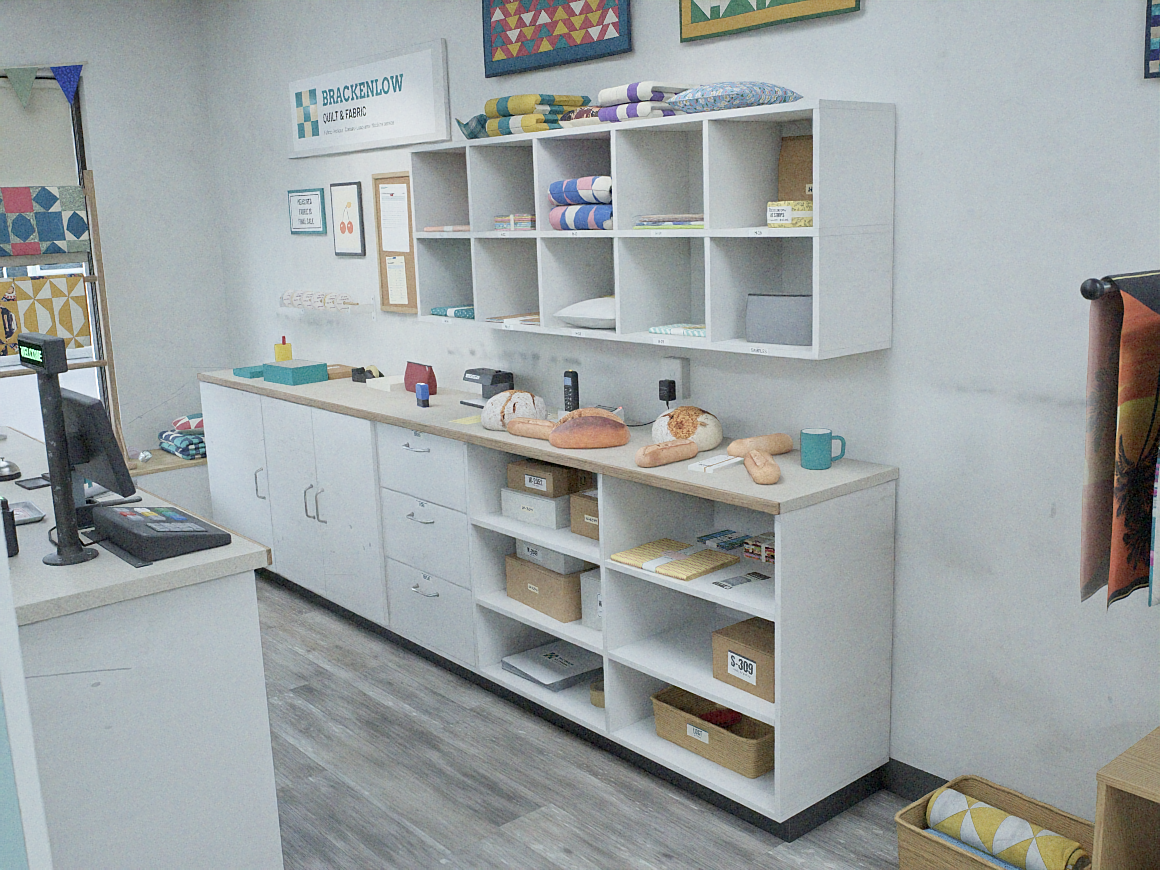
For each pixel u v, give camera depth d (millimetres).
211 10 5600
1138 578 1911
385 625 4173
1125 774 2233
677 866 2784
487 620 3751
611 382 3727
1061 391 2552
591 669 3631
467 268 4098
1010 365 2638
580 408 3638
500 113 3497
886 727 3050
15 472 3132
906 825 2639
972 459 2752
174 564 2305
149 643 2267
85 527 2596
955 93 2638
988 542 2753
